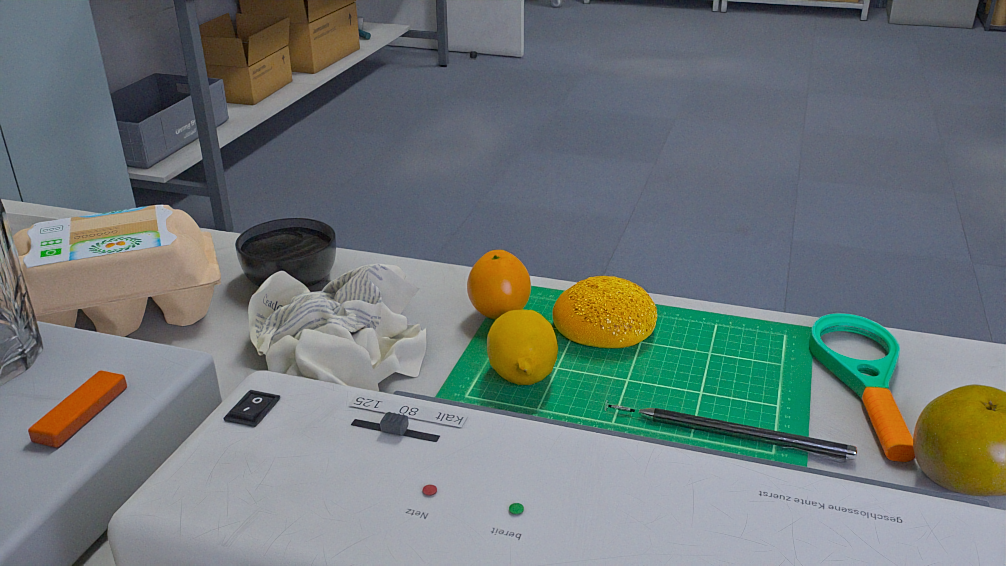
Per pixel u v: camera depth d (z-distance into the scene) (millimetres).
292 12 3634
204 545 386
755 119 3758
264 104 3414
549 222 2935
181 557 388
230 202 3087
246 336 693
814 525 390
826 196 3092
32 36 2330
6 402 540
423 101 3992
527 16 5306
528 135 3620
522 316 616
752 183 3192
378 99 4020
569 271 2652
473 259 2720
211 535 388
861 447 576
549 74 4322
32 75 2348
